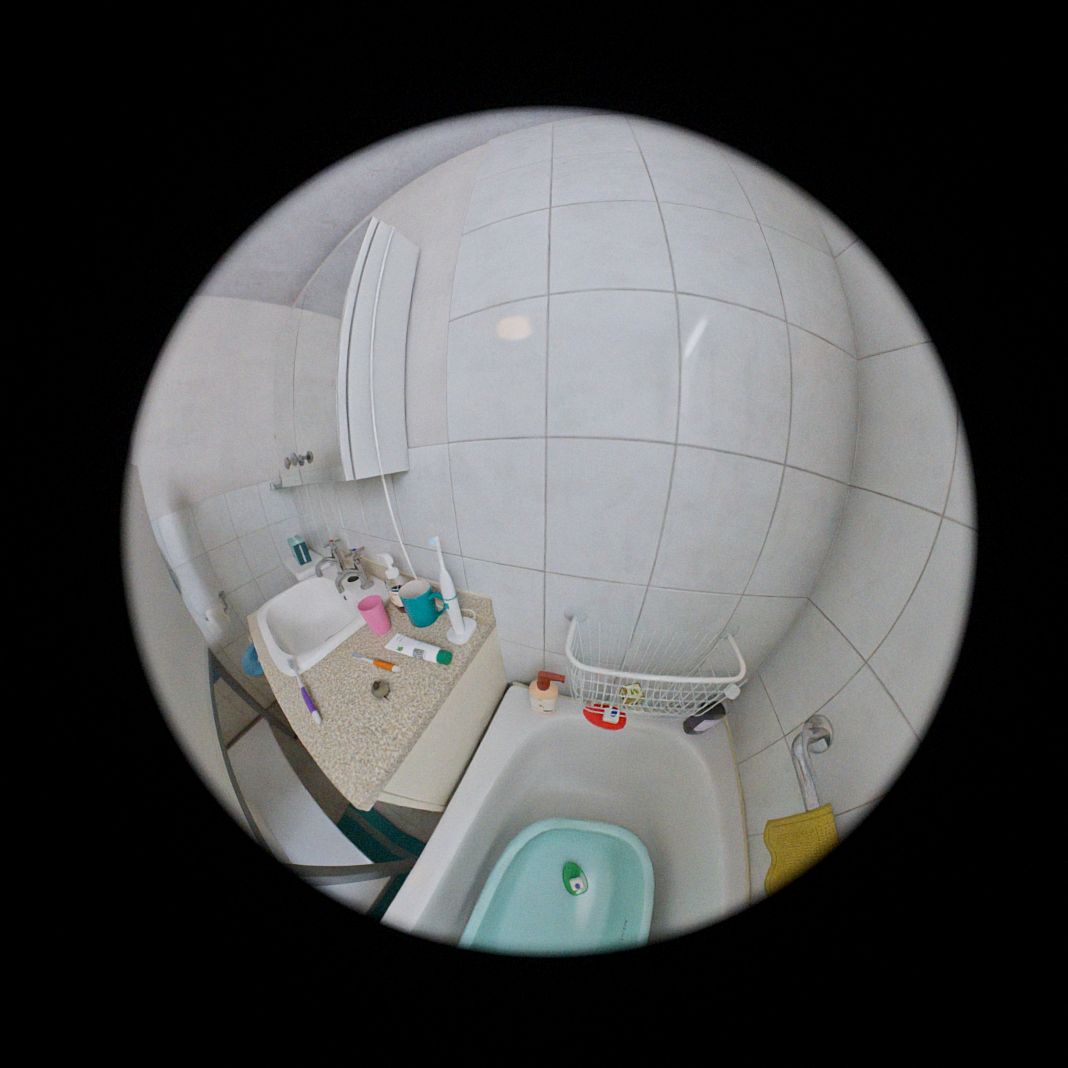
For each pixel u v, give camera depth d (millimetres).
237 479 417
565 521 354
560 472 327
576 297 216
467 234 179
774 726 214
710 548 299
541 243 178
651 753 426
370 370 254
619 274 183
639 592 363
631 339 226
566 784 477
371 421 294
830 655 161
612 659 444
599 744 479
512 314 248
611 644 427
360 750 158
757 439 220
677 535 309
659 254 148
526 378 286
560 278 206
